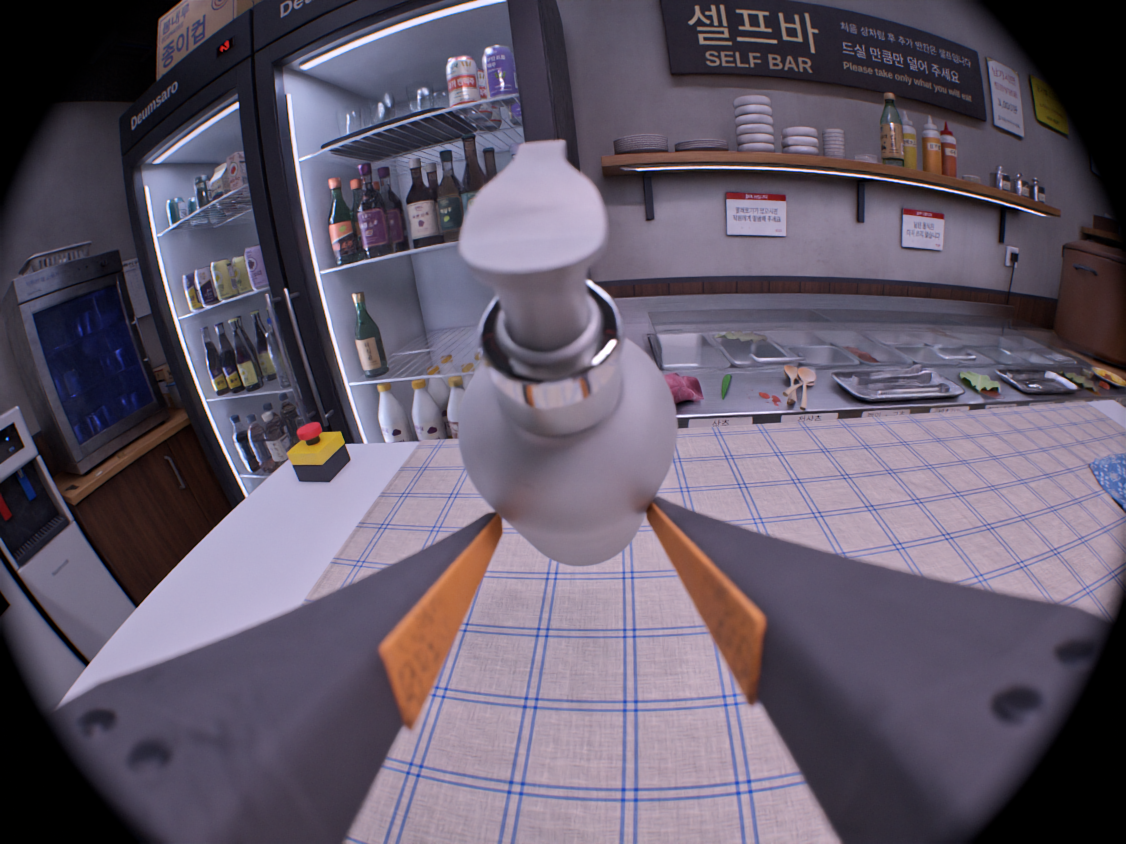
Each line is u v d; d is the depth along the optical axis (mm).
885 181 892
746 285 1262
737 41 876
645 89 1023
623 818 169
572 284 57
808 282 1218
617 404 90
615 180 1174
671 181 1150
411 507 486
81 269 802
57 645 510
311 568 392
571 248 50
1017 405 570
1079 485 277
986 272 1032
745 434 553
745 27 847
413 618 52
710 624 59
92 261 843
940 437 459
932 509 342
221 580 370
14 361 712
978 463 386
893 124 771
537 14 504
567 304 60
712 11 840
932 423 496
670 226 1216
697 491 453
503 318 73
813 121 971
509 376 69
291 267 770
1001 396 594
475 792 190
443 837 162
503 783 196
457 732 231
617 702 244
